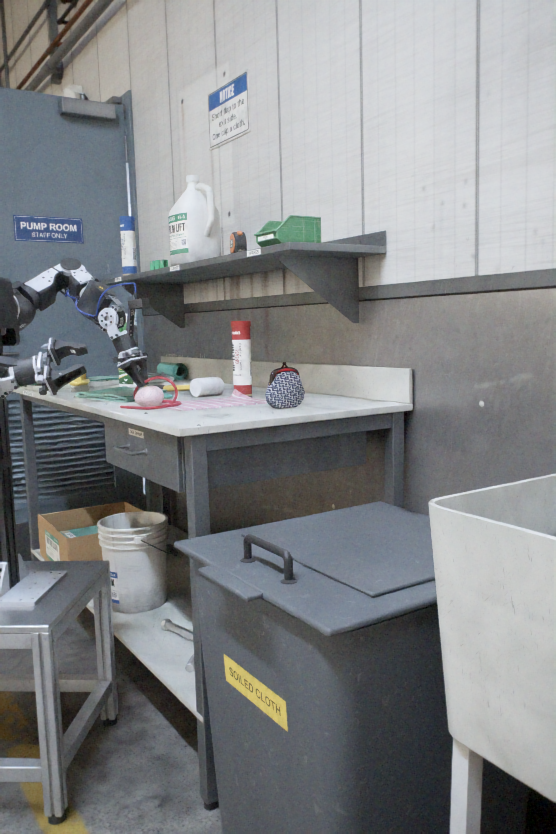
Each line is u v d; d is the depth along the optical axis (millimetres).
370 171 1942
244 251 1933
